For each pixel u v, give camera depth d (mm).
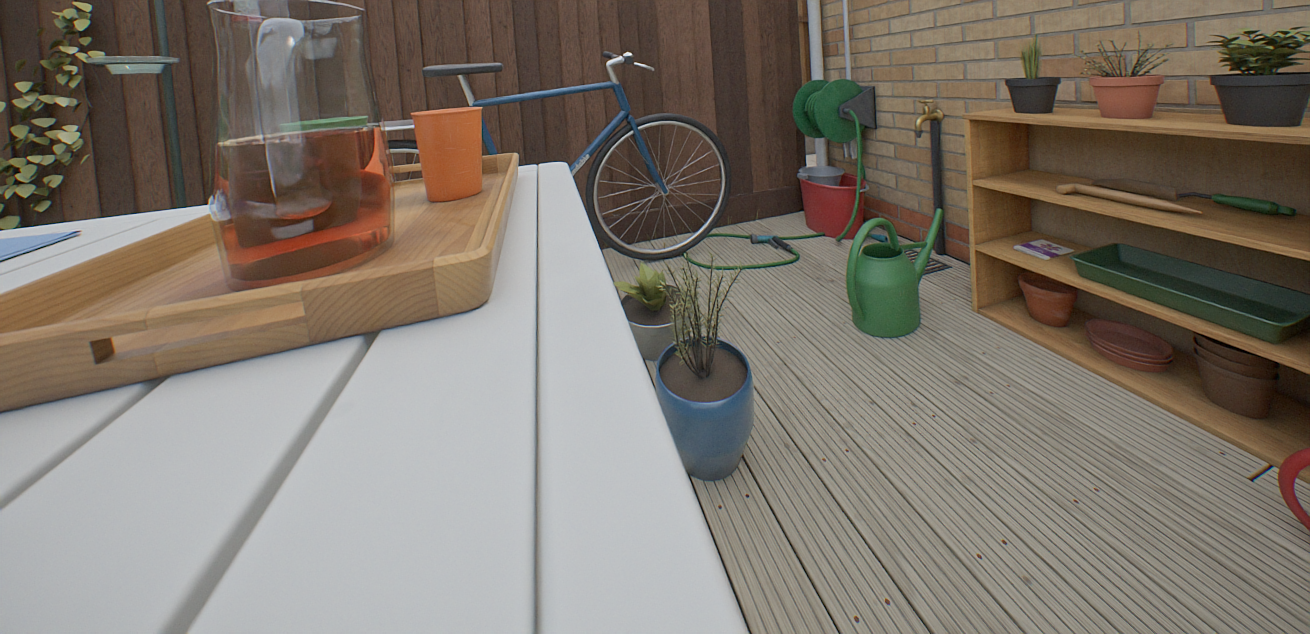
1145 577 625
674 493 119
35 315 222
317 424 165
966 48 1547
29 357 172
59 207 1431
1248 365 846
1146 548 660
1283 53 793
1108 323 1116
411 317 216
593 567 103
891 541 694
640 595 96
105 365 180
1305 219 844
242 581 106
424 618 96
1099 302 1204
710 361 873
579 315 215
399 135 1735
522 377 173
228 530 120
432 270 216
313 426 163
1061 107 1280
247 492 130
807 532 717
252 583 105
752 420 841
